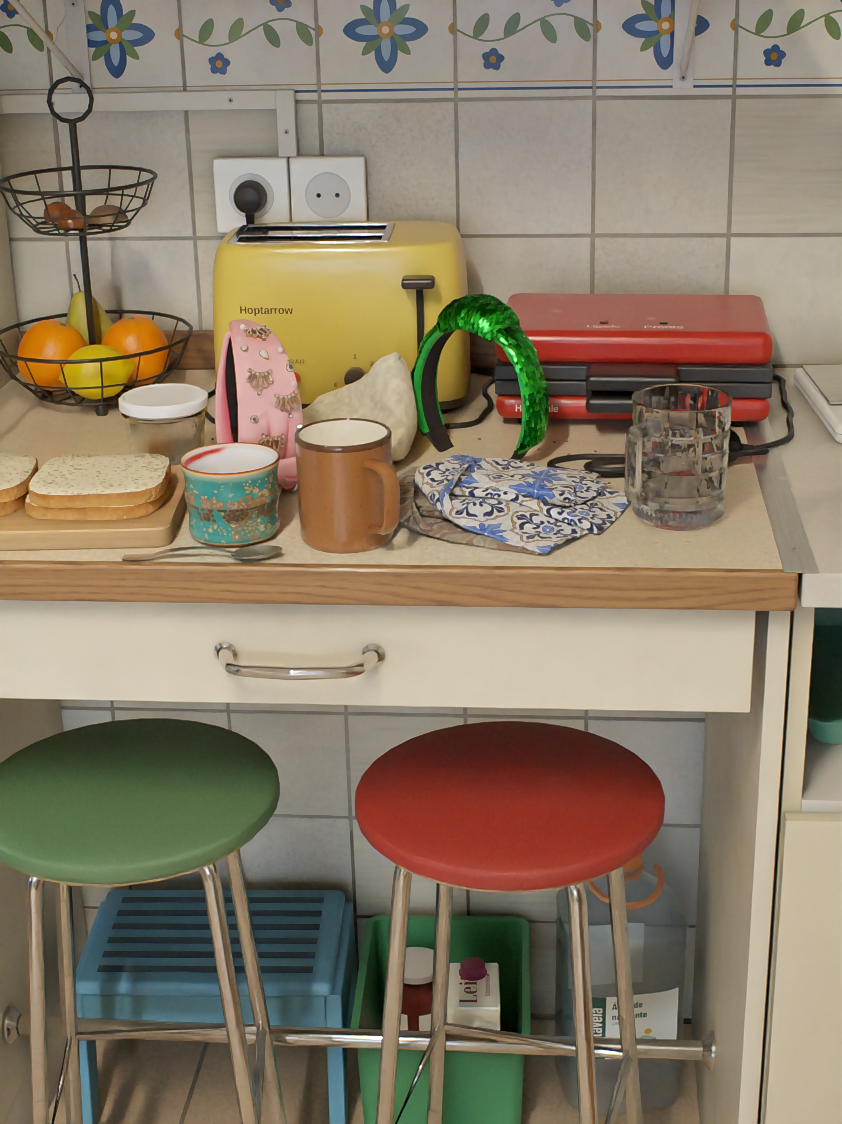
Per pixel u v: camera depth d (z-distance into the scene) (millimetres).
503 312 1613
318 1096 2173
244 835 1599
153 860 1547
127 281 1989
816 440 1705
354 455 1418
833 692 1693
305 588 1431
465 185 1913
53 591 1454
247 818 1610
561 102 1871
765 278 1921
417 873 1547
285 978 2047
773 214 1894
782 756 1510
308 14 1860
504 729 1754
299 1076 2211
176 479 1586
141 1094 2184
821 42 1823
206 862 1570
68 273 1993
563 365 1731
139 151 1932
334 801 2219
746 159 1875
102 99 1896
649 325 1734
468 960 2075
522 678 1471
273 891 2224
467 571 1413
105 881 1543
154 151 1930
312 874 2263
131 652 1495
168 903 2203
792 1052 1584
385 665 1478
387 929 2245
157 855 1552
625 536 1474
